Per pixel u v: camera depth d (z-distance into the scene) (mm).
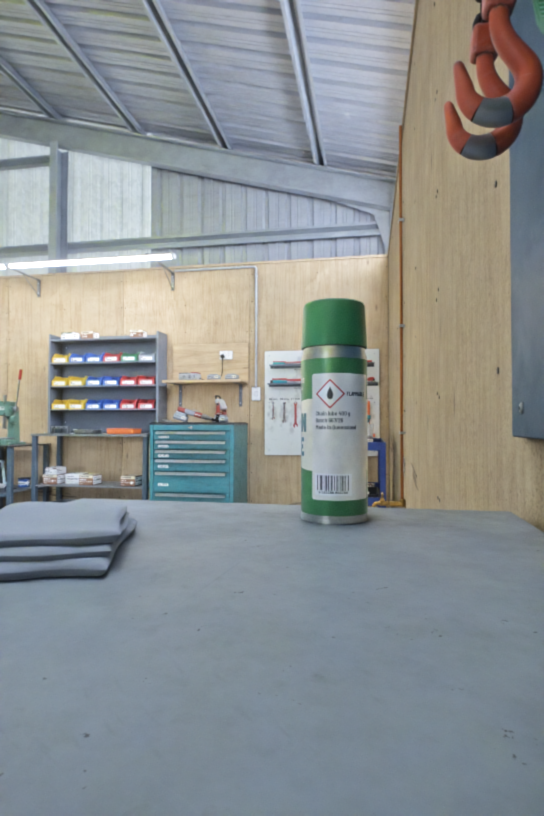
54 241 4901
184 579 311
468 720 164
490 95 417
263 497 4494
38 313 4935
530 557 363
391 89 3441
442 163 1175
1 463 4847
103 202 5115
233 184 4877
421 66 1634
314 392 489
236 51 3452
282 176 4703
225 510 557
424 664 202
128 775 138
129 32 3539
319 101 3753
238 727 160
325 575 320
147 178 5039
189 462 4067
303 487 502
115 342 4770
